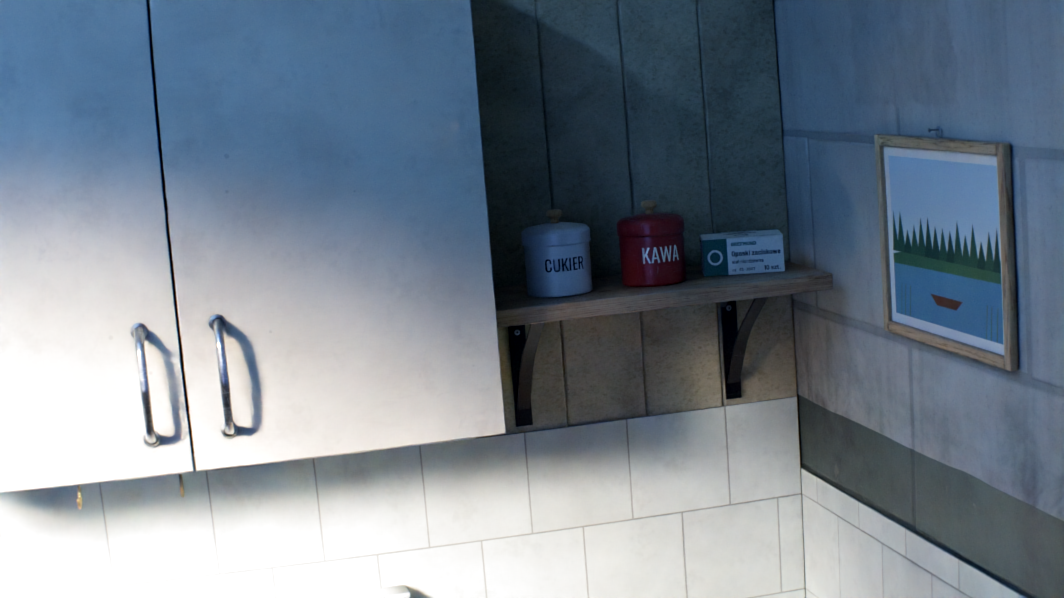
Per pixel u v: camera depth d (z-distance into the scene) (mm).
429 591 2272
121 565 2167
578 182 2253
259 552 2209
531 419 2272
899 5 1895
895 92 1941
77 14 1781
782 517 2383
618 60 2245
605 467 2309
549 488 2294
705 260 2168
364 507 2236
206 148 1834
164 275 1840
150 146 1819
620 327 2292
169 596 2187
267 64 1838
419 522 2256
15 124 1779
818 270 2150
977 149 1722
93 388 1837
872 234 2052
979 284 1766
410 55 1875
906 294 1957
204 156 1835
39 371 1819
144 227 1828
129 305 1835
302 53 1846
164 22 1805
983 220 1741
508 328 2249
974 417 1824
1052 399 1643
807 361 2322
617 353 2296
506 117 2218
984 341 1768
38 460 1831
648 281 2116
